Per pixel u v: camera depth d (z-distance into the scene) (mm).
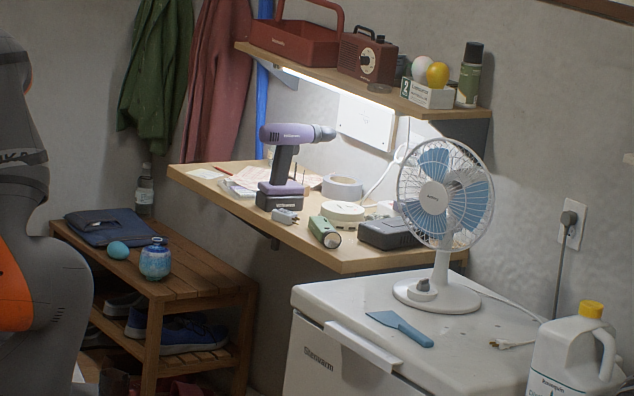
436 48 3577
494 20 3394
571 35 3188
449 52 3537
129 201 4852
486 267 3475
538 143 3298
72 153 4657
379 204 3689
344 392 3017
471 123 3395
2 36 2434
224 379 4526
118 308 4480
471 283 3323
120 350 4765
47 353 2419
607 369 2631
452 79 3534
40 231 4675
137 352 4259
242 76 4279
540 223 3310
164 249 4185
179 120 4680
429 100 3332
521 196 3356
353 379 2987
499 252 3433
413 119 3671
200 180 3808
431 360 2809
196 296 4172
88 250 4424
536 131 3301
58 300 2372
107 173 4763
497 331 3023
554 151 3256
